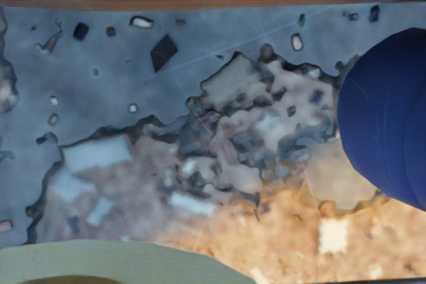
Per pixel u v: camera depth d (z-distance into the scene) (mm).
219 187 328
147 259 59
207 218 331
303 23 313
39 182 326
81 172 325
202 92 319
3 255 60
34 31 311
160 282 56
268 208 331
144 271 58
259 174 327
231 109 321
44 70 315
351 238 335
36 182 326
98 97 318
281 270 337
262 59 316
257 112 321
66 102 318
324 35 314
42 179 326
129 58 315
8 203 328
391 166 111
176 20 312
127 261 59
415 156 107
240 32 313
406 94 109
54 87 317
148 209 330
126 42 313
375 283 58
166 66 316
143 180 327
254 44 315
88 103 319
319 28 314
